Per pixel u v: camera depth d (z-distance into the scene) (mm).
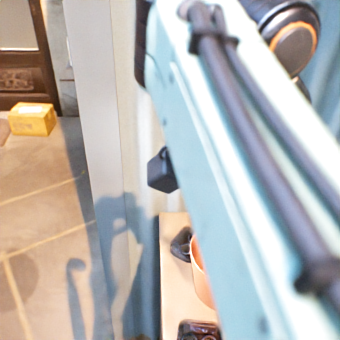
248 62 119
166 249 704
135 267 954
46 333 1350
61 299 1468
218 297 95
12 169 2180
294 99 107
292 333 60
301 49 178
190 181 114
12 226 1794
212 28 114
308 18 173
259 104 96
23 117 2403
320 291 60
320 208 77
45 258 1636
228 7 147
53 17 2267
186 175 118
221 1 149
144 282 1006
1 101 2713
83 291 1500
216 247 94
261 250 71
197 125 103
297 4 170
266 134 93
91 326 1376
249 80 102
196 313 595
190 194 115
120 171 722
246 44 127
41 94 2691
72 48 558
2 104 2729
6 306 1437
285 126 88
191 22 133
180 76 119
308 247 62
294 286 62
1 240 1718
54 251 1670
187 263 678
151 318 1112
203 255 106
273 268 67
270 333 66
